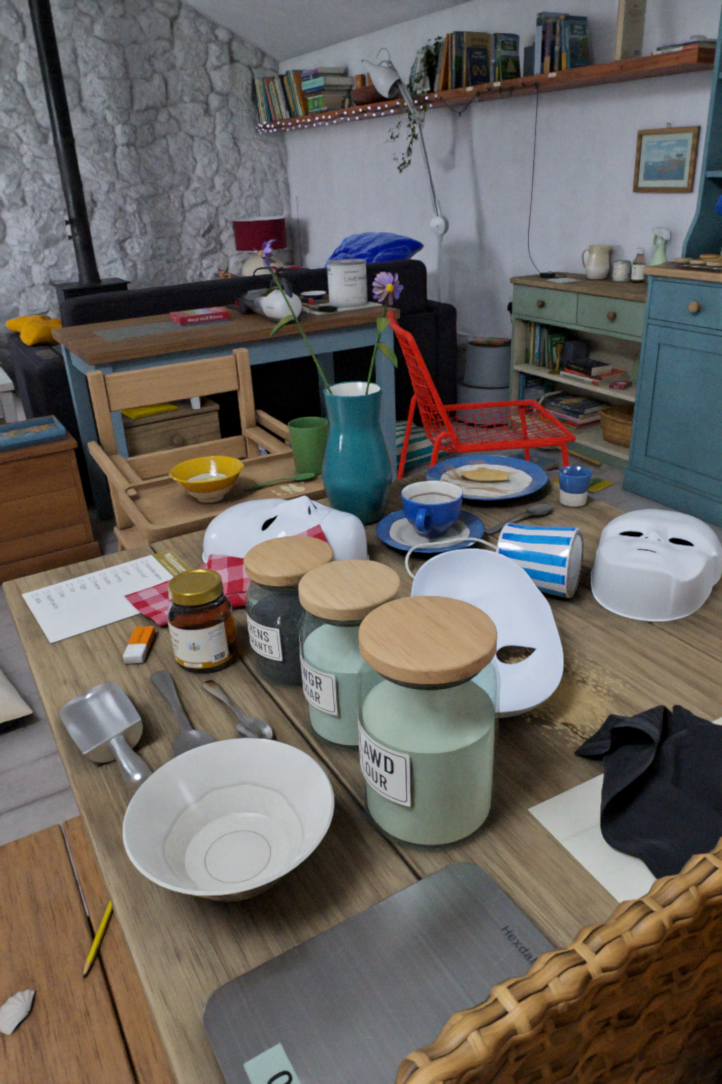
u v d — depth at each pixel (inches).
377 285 37.82
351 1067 17.41
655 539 36.29
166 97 209.53
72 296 195.87
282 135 228.87
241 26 204.73
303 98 198.45
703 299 103.88
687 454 113.27
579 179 138.81
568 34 121.95
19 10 185.52
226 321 110.15
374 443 43.80
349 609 25.50
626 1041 12.66
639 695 30.26
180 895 22.72
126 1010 31.71
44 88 181.87
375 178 194.11
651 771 25.02
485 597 33.76
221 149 220.97
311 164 219.66
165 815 23.31
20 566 104.98
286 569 29.71
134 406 62.07
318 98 191.16
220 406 132.86
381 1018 18.41
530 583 32.35
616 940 11.23
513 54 136.84
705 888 12.12
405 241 153.71
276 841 23.57
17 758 72.65
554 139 141.28
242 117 221.19
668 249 126.81
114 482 54.91
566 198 142.61
